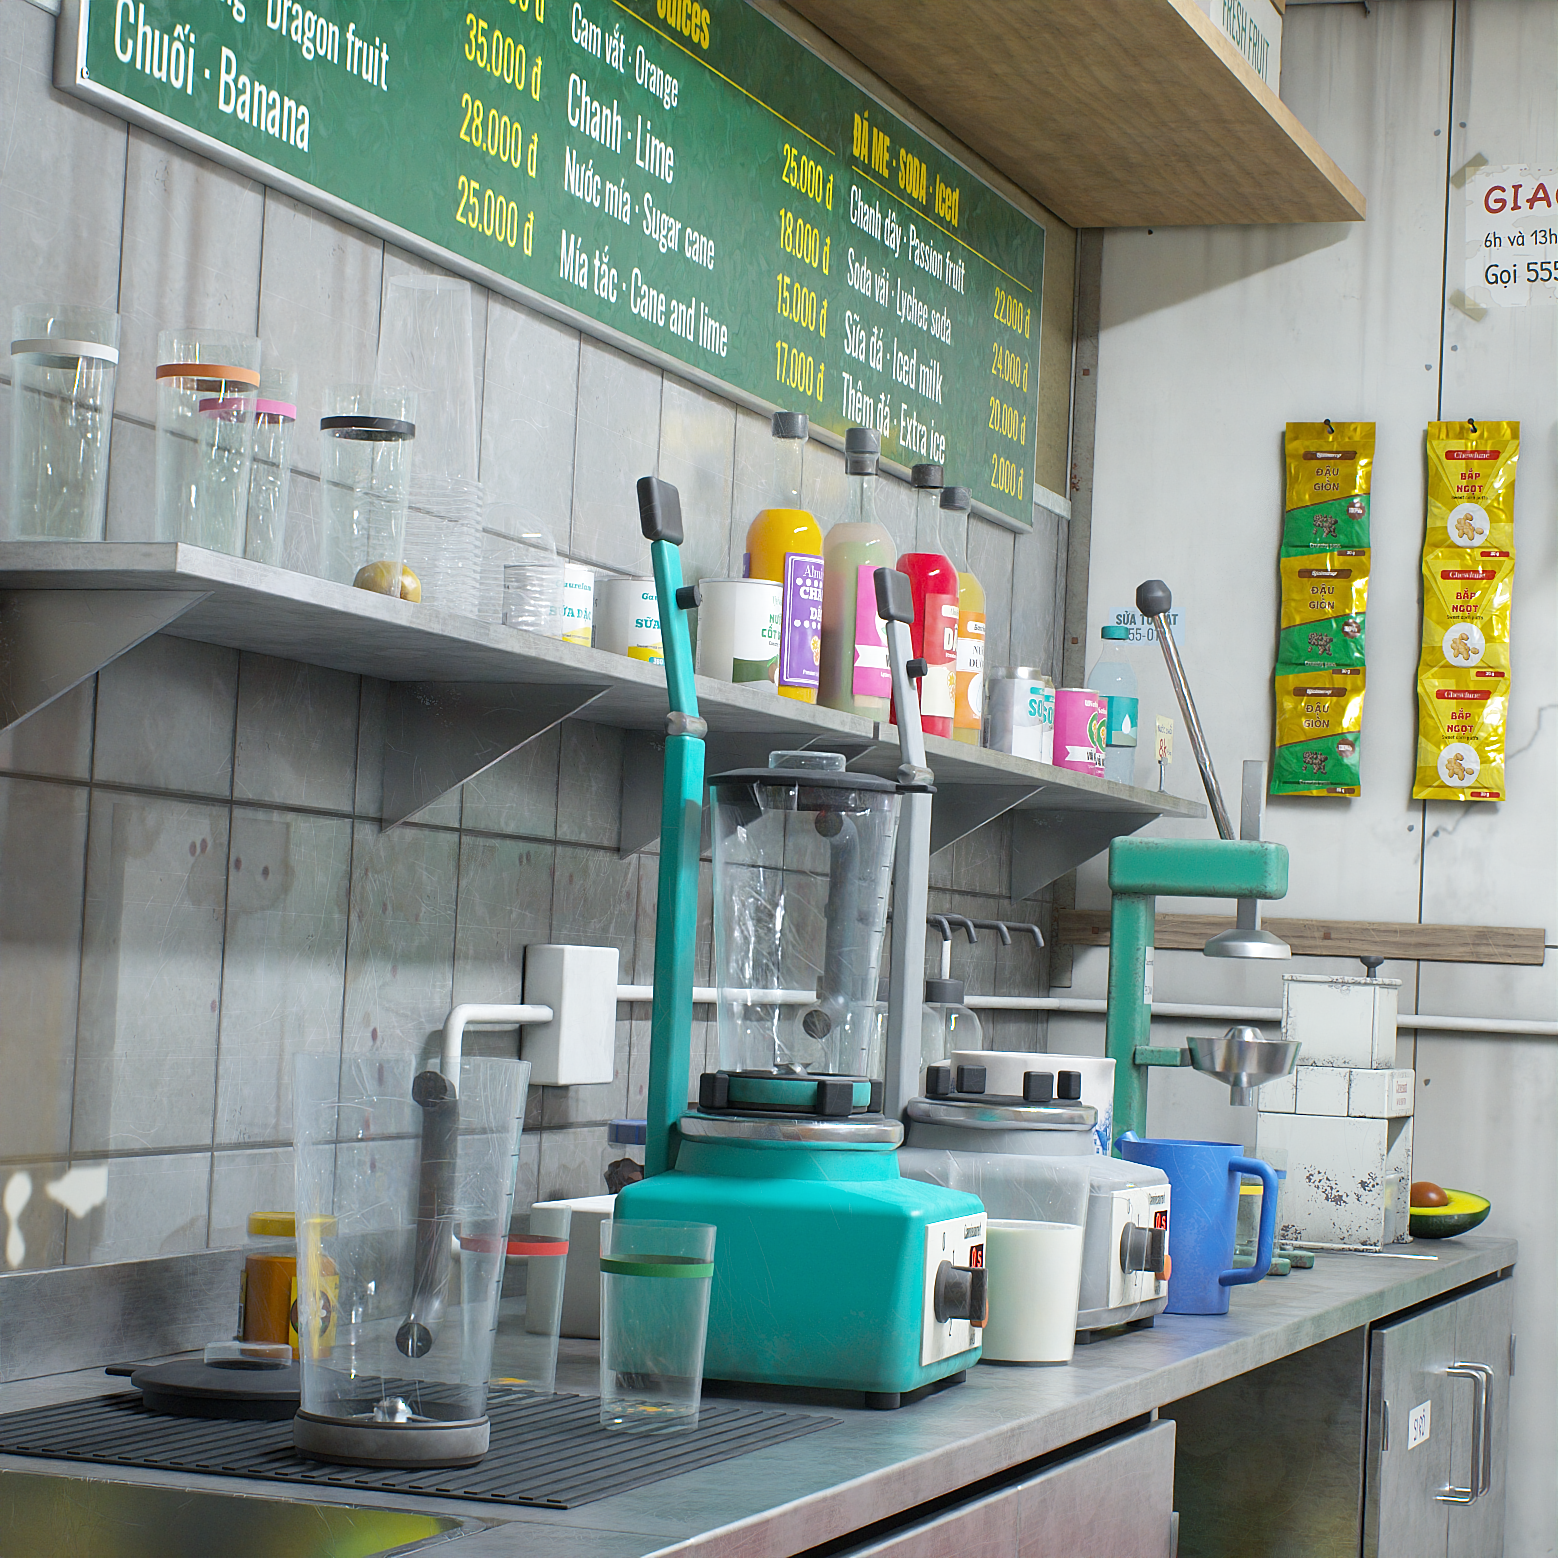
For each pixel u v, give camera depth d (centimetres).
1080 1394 261.1
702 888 359.1
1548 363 463.0
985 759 370.5
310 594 230.1
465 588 305.3
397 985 295.1
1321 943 467.2
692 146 346.2
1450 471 463.1
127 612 226.0
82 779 248.1
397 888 294.6
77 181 245.5
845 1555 212.9
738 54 357.1
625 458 337.5
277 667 274.2
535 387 317.8
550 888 323.8
